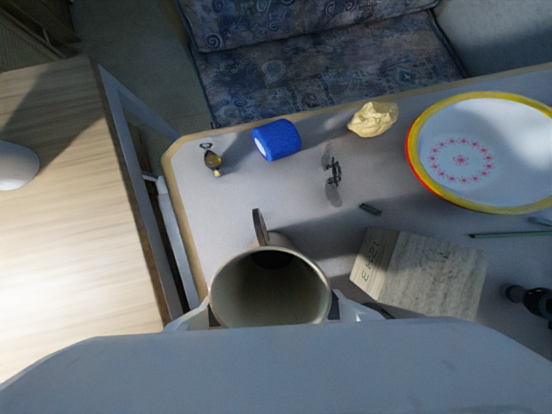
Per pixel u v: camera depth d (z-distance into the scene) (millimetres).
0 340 219
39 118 261
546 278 236
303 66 576
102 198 242
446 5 576
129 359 69
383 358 64
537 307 197
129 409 52
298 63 578
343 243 248
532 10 432
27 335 220
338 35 591
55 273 229
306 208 256
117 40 1127
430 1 574
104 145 253
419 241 183
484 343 68
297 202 257
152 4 1160
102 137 255
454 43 591
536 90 274
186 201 261
